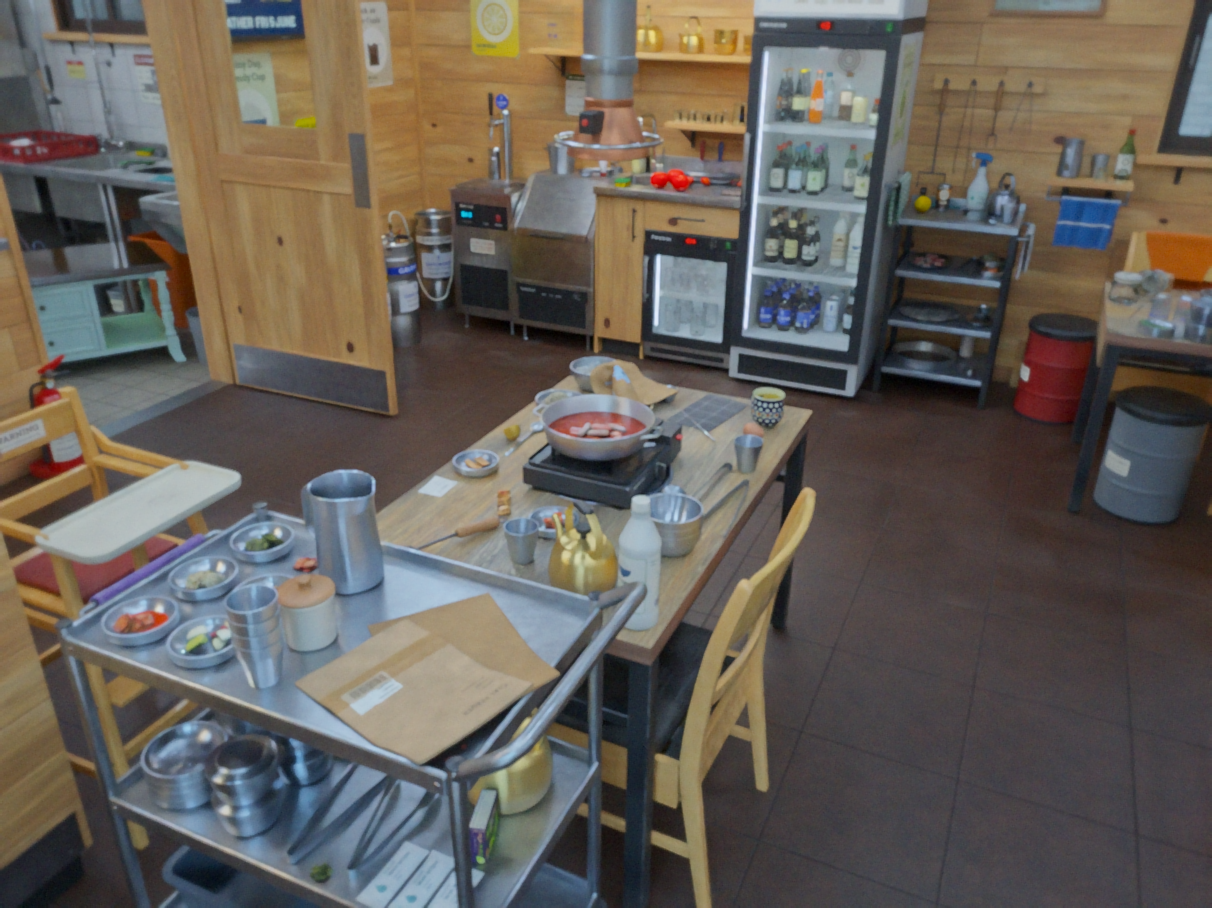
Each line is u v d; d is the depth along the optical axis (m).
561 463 2.245
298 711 1.375
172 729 1.703
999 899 2.107
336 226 4.138
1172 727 2.612
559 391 2.767
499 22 5.310
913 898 2.105
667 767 1.948
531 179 5.243
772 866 2.176
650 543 1.693
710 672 1.797
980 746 2.534
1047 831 2.280
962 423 4.452
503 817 1.629
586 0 1.880
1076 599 3.159
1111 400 4.712
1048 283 4.668
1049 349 4.333
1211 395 3.995
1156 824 2.306
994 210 4.472
